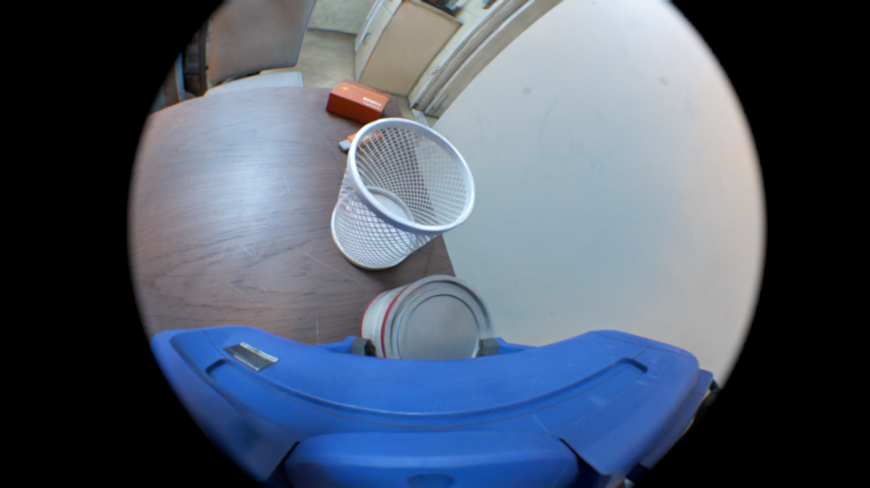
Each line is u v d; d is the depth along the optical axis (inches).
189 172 2.54
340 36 57.81
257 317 3.54
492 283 9.08
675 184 2.88
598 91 4.21
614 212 4.75
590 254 5.53
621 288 4.59
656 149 3.20
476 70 48.86
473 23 34.24
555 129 5.89
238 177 4.26
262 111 5.33
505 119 7.44
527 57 5.81
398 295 4.07
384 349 3.36
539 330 7.17
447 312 4.66
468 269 10.24
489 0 26.02
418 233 3.79
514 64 6.38
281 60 14.90
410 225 3.54
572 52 4.31
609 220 4.92
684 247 2.75
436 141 5.33
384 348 3.36
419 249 7.98
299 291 4.76
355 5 46.45
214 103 3.28
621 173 4.37
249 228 4.25
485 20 31.54
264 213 4.75
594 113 4.60
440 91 55.87
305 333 4.34
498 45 39.65
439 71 48.08
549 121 5.99
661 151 3.07
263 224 4.63
